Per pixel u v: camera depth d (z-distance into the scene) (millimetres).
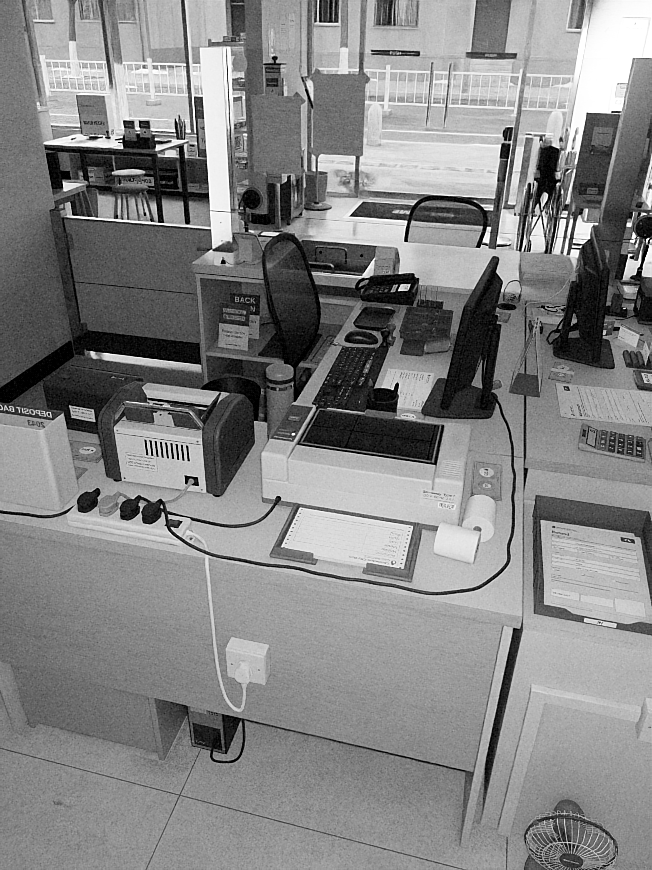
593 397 1971
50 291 3740
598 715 1421
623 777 1491
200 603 1459
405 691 1436
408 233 3932
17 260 3447
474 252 3179
